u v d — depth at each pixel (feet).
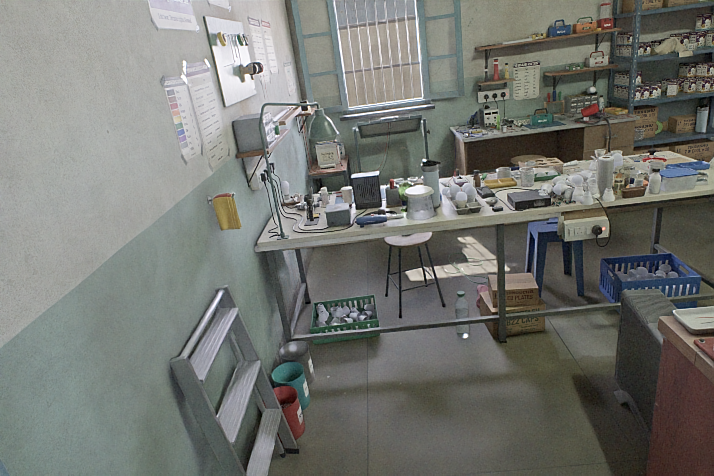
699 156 13.832
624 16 12.839
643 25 13.560
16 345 2.699
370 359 8.342
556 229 9.005
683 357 3.801
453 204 7.813
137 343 3.933
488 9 13.468
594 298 9.194
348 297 10.524
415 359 8.175
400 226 7.416
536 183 8.469
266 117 7.359
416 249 12.438
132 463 3.669
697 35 12.839
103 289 3.561
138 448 3.772
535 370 7.517
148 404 3.991
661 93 13.826
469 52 13.905
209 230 5.798
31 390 2.768
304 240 7.532
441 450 6.311
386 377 7.836
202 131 5.946
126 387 3.707
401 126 13.714
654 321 5.734
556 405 6.777
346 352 8.628
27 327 2.794
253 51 9.082
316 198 9.419
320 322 9.279
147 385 4.010
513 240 12.158
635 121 12.621
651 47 13.125
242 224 7.135
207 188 5.894
